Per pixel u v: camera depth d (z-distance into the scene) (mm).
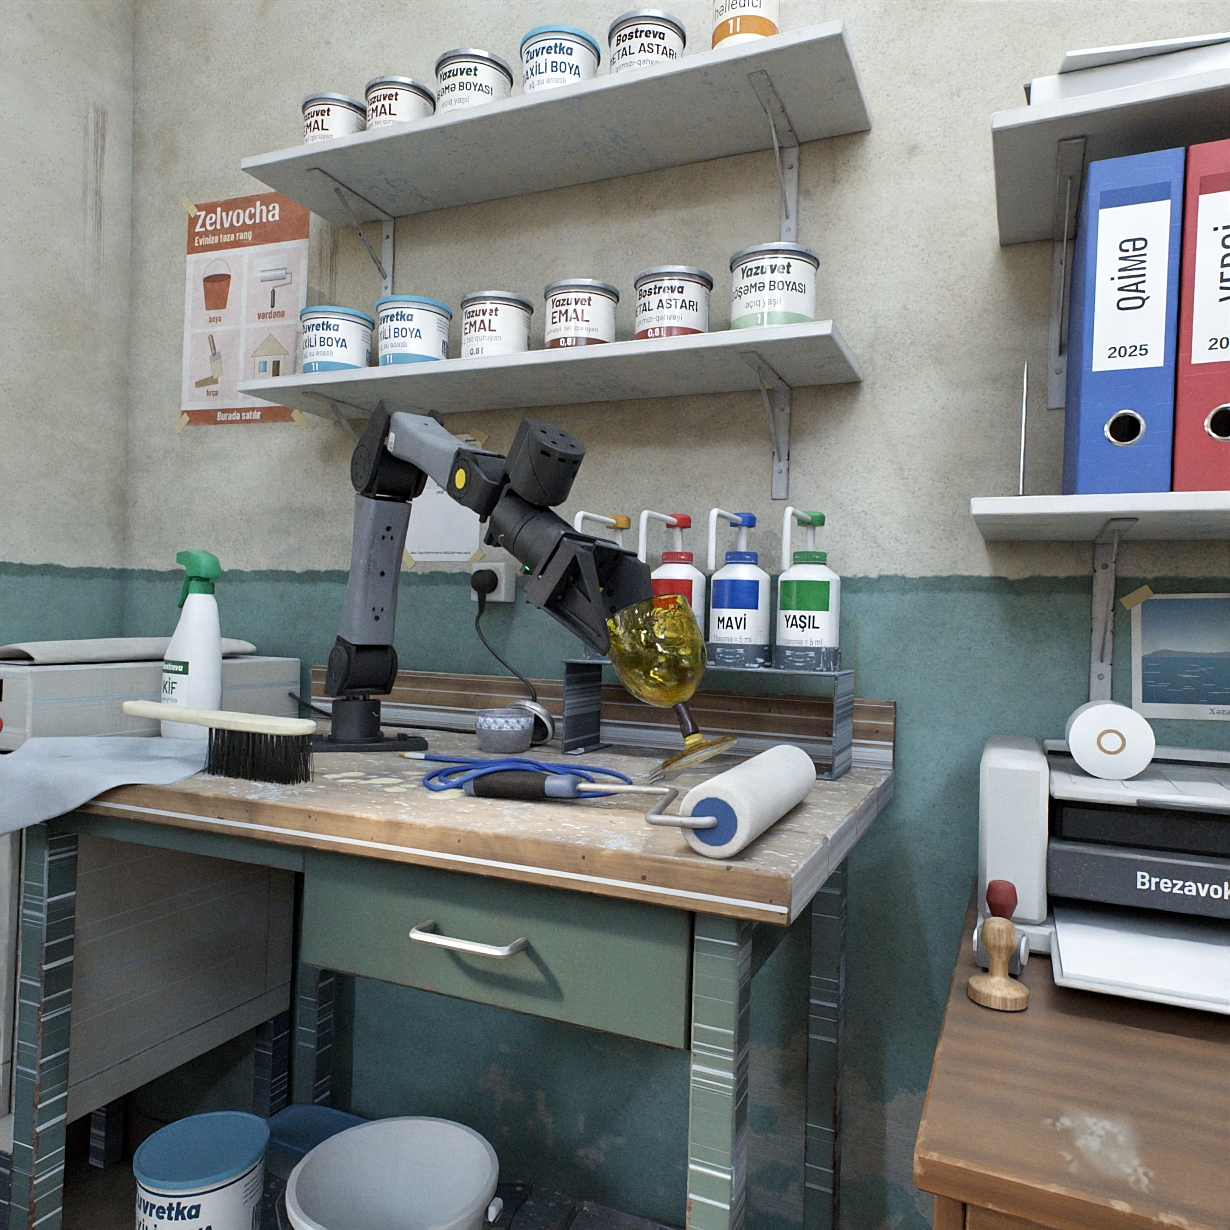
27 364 1662
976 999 783
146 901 1361
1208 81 845
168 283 1800
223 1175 1126
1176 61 902
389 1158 1175
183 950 1423
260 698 1547
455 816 854
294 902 1660
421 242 1560
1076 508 884
